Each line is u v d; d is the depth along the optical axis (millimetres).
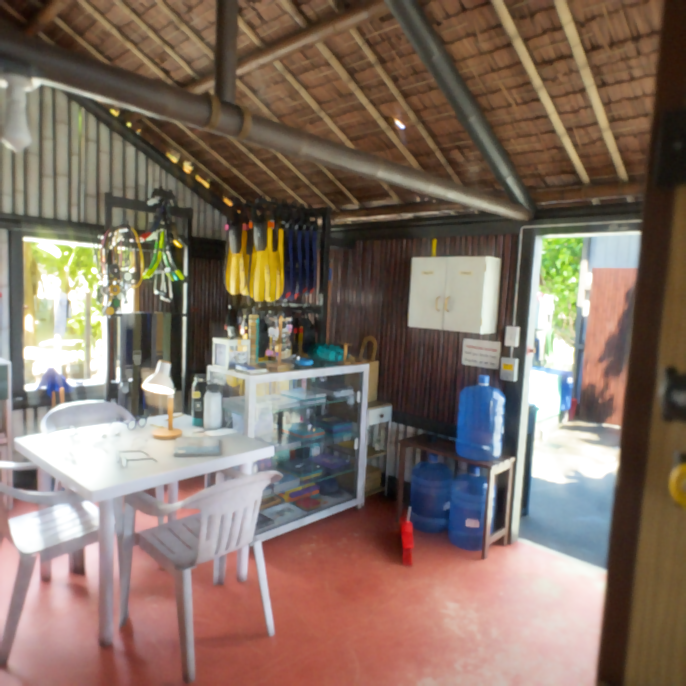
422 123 2967
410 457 3758
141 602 2475
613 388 6592
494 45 2327
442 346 3544
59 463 2248
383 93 2843
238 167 4221
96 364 6033
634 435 916
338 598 2585
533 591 2732
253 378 2872
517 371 3158
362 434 3601
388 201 3892
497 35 2268
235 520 2127
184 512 3479
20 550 2106
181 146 4244
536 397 5626
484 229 3278
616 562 944
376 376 3874
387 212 3858
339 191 4017
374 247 3917
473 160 3110
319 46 2657
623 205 2738
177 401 4582
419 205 3661
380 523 3456
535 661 2200
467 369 3410
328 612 2468
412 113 2887
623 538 935
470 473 3199
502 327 3230
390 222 3811
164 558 2118
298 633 2306
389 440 3852
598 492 4225
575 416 7050
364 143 3325
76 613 2370
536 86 2405
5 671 2001
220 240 4704
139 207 3854
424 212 3651
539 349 7069
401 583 2747
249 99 3319
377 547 3126
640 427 909
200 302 4702
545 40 2206
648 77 2201
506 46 2302
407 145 3188
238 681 2008
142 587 2598
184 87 3331
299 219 3742
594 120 2518
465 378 3419
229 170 4318
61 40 3457
